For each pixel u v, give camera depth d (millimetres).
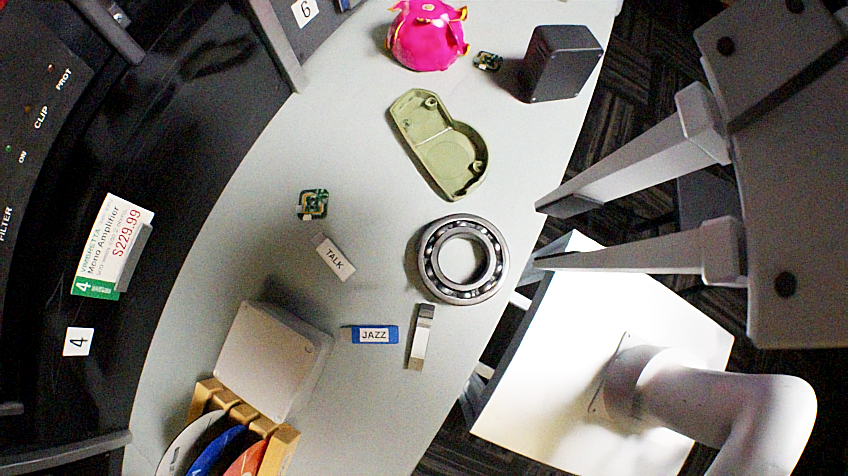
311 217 299
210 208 300
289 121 330
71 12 51
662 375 280
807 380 978
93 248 154
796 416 94
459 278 289
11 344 60
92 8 62
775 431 102
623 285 391
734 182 1308
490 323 280
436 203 306
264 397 210
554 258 140
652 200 1268
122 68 105
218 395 229
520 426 349
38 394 98
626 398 297
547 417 351
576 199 137
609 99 1399
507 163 317
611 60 1473
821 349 1019
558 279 393
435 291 267
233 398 241
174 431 242
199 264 290
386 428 256
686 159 85
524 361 369
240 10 200
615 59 1478
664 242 82
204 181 274
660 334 373
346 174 313
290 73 301
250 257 293
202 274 288
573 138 325
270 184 311
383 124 327
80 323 158
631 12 1622
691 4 1769
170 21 145
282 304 282
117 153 160
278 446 217
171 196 238
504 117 330
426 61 327
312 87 341
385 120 328
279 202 306
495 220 302
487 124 327
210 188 287
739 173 60
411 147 306
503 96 337
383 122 328
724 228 59
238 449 213
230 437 194
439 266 274
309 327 263
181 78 187
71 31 58
